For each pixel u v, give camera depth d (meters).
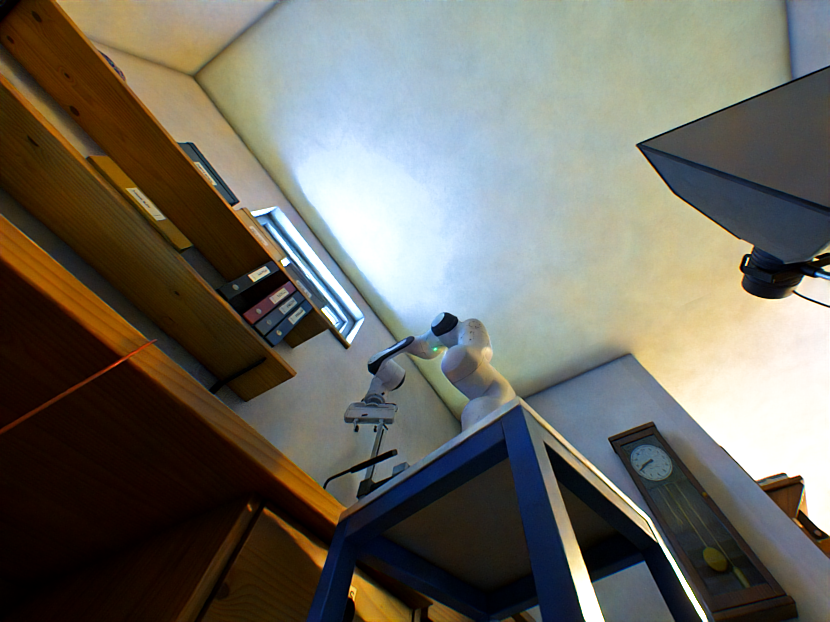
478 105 1.870
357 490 1.417
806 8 1.614
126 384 0.362
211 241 1.235
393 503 0.409
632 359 2.586
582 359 2.675
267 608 0.383
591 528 0.481
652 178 2.056
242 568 0.380
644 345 2.620
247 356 1.038
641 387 2.330
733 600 1.211
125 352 0.349
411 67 1.787
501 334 2.560
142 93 1.394
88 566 0.515
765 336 2.593
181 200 1.167
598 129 1.931
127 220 0.844
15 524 0.474
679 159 0.670
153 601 0.358
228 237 1.229
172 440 0.402
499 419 0.382
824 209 0.433
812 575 1.248
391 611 0.542
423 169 2.019
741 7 1.688
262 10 1.647
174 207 1.178
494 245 2.239
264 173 1.980
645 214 2.156
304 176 2.030
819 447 3.173
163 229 0.883
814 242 0.505
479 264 2.299
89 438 0.399
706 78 1.823
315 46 1.742
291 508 0.464
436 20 1.699
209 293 0.939
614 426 2.188
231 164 1.723
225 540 0.384
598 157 1.999
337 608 0.373
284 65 1.777
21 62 0.985
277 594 0.400
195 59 1.691
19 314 0.322
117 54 1.372
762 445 3.152
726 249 2.269
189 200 1.168
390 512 0.406
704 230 2.207
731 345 2.628
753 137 0.631
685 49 1.764
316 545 0.478
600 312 2.481
